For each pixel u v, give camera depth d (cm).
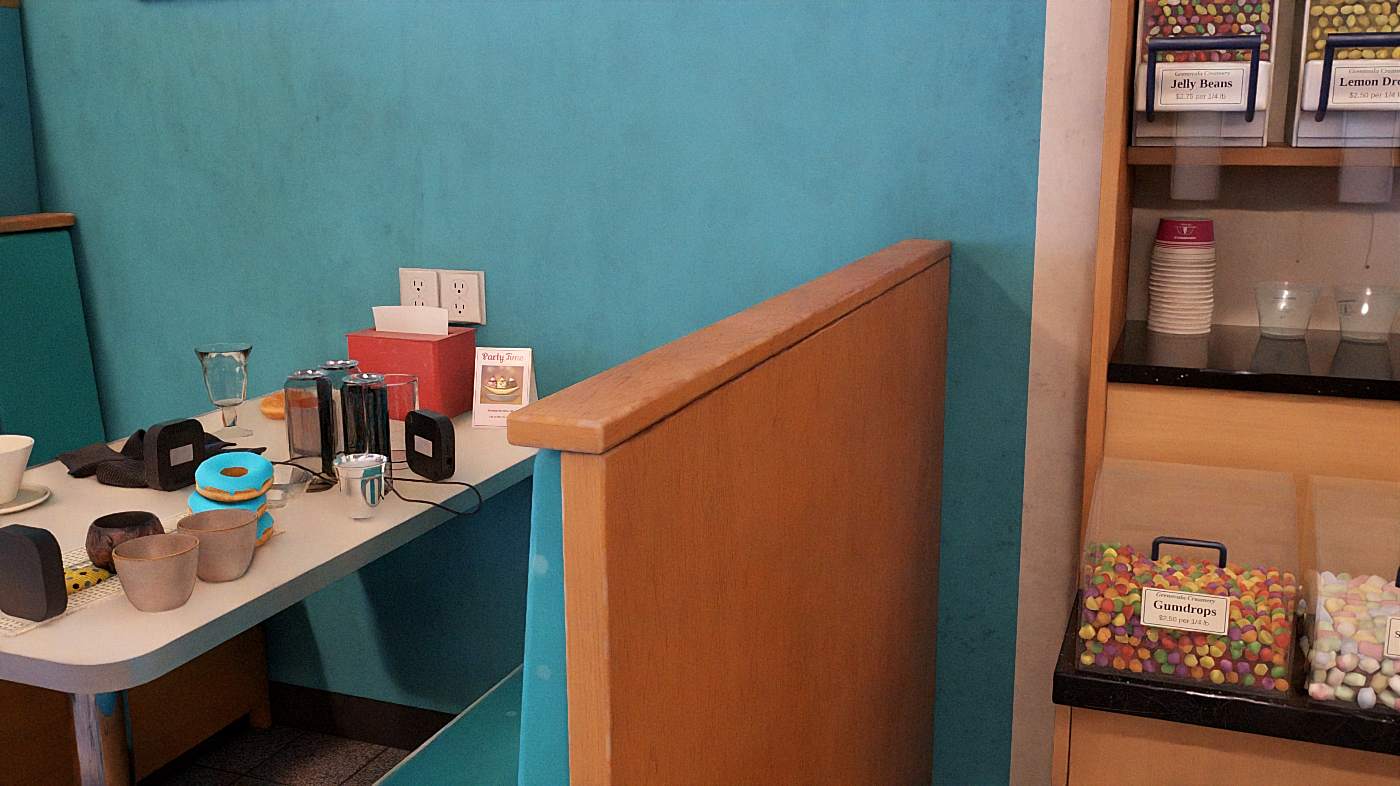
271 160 254.3
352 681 272.5
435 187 242.2
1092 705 149.0
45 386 266.3
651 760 103.3
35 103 273.1
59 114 271.3
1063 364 207.1
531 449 213.7
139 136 264.9
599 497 91.7
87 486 194.3
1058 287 205.1
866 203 213.5
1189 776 149.0
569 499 92.6
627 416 93.7
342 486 176.1
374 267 250.5
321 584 159.9
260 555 163.8
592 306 235.3
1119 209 168.8
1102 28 195.4
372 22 240.3
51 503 186.0
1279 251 192.6
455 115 237.8
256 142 254.8
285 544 167.9
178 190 264.0
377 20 239.8
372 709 271.3
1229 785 147.6
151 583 142.9
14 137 269.7
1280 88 188.4
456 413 235.6
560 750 100.8
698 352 114.7
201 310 267.8
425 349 228.7
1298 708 141.0
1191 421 167.0
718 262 224.9
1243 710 143.0
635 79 223.9
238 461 166.7
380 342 231.9
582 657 94.8
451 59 235.9
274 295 260.4
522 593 252.8
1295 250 191.8
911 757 208.1
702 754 114.5
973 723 224.4
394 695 269.2
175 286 269.1
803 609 142.1
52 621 143.1
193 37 255.3
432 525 182.6
